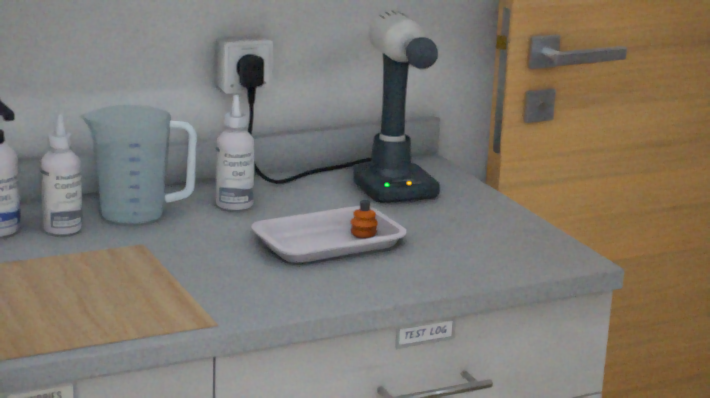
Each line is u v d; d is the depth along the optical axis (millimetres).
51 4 2261
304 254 2111
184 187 2395
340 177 2469
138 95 2367
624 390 2800
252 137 2300
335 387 2026
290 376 1989
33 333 1877
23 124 2301
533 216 2337
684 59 2613
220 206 2310
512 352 2139
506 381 2152
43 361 1810
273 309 1976
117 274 2058
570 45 2500
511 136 2507
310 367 1999
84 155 2332
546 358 2170
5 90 2272
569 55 2438
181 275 2068
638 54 2567
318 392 2017
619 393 2797
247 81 2370
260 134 2482
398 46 2316
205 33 2383
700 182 2718
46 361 1810
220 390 1949
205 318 1938
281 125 2493
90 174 2341
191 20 2366
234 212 2301
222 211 2302
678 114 2646
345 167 2517
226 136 2277
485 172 2701
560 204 2597
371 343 2029
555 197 2587
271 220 2205
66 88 2313
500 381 2147
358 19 2492
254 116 2466
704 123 2678
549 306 2142
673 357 2827
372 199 2379
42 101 2303
